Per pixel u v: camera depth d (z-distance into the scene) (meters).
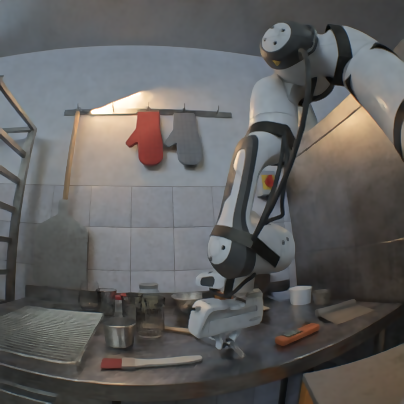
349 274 0.578
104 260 0.945
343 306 0.464
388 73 0.191
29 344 0.348
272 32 0.333
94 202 1.037
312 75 0.350
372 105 0.231
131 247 0.974
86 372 0.303
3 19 1.083
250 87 1.369
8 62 1.364
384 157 0.474
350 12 0.956
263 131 0.382
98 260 0.943
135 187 1.076
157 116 1.179
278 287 0.908
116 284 0.910
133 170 1.110
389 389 0.107
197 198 1.073
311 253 0.812
